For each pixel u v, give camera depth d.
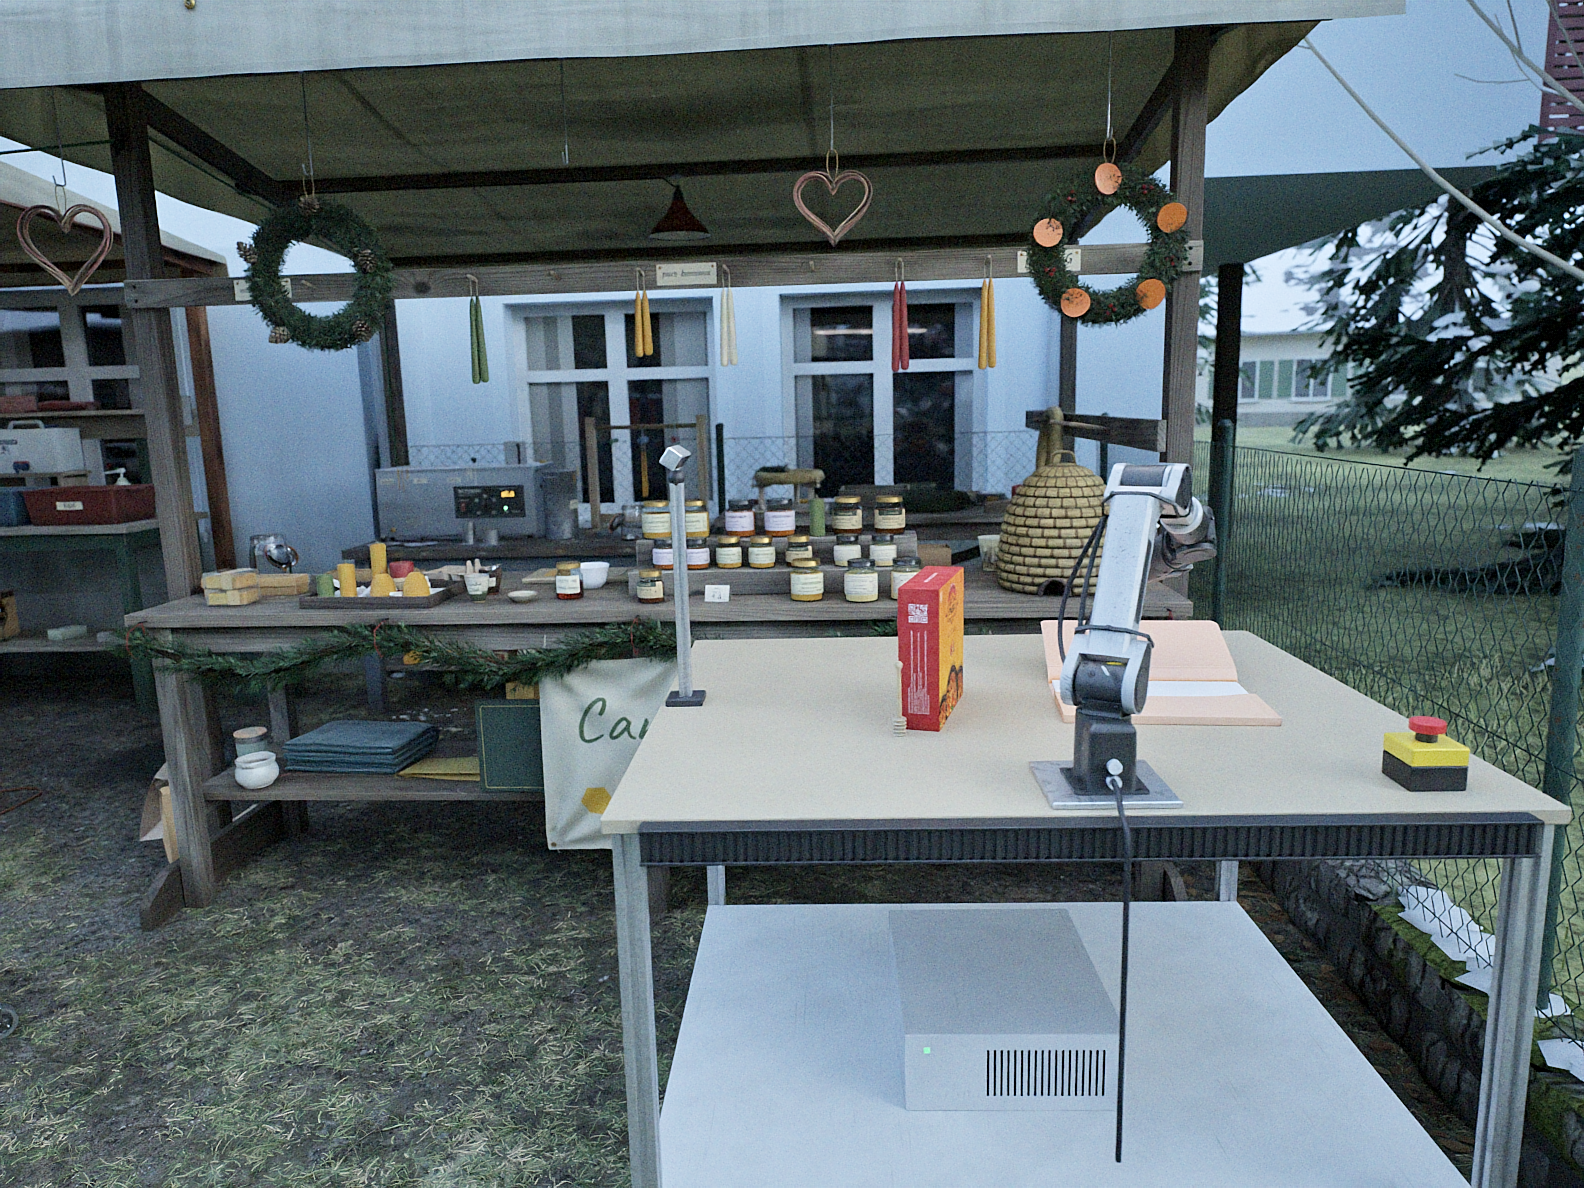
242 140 3.446
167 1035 2.262
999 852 1.238
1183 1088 1.644
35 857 3.202
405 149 3.452
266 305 2.328
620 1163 1.844
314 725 4.476
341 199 4.079
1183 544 1.599
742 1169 1.497
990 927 1.901
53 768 4.015
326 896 2.892
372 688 4.582
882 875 2.927
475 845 3.202
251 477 5.227
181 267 4.865
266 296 2.331
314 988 2.431
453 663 2.595
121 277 5.032
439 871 3.029
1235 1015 1.832
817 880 2.908
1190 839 1.230
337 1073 2.117
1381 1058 2.065
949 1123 1.580
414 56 2.016
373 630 2.568
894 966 1.821
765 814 1.281
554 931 2.665
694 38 1.977
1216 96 2.910
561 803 2.652
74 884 3.009
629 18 1.982
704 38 1.976
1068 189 2.159
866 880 2.900
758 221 4.325
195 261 4.828
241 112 3.206
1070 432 3.807
